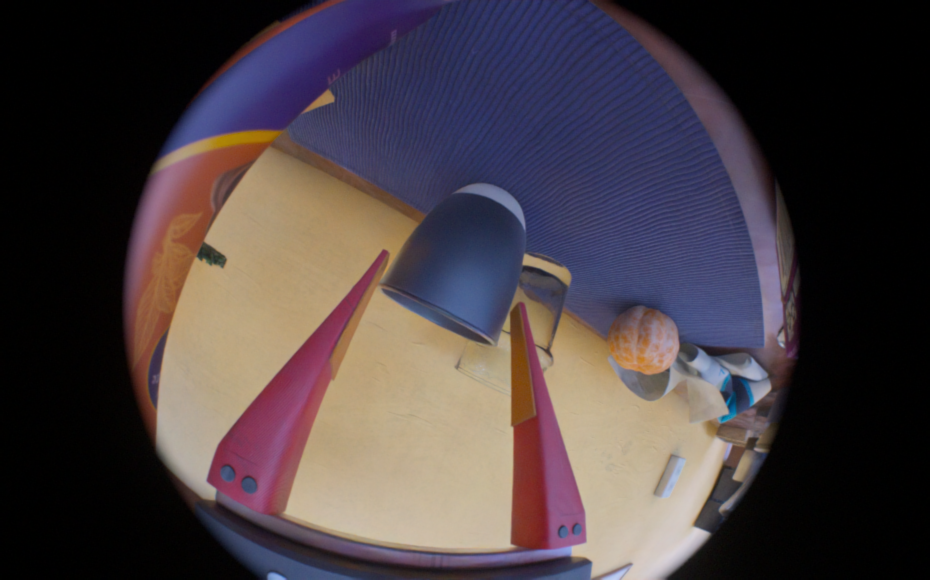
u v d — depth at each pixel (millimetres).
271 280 219
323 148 179
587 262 180
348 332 87
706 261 107
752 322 113
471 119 107
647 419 400
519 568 50
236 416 193
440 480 263
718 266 103
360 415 241
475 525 273
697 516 651
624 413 374
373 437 243
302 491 209
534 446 84
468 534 268
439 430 268
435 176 166
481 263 121
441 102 102
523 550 57
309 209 235
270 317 217
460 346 282
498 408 293
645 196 99
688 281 131
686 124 55
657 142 71
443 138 127
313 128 154
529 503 71
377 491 238
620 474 371
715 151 55
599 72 58
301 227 232
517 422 99
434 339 273
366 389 245
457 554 52
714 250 96
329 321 81
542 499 68
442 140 129
